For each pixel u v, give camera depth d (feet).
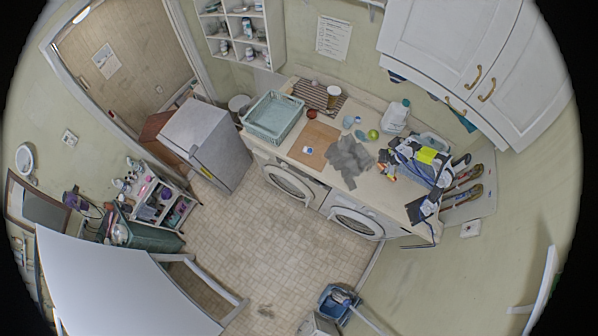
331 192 3.500
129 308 1.222
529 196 0.693
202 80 4.708
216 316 4.214
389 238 3.941
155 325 1.330
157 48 5.690
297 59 3.768
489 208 1.433
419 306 1.795
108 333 0.530
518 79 0.594
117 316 0.901
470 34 0.799
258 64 3.860
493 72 0.853
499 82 0.854
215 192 6.107
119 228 2.666
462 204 2.165
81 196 2.115
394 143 2.444
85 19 1.621
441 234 2.408
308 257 5.111
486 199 1.571
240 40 3.317
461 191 2.344
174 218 5.255
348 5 2.108
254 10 2.708
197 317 2.230
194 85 7.980
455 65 1.202
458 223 2.056
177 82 7.860
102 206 2.963
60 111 1.232
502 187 1.300
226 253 5.201
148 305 1.612
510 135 1.063
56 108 1.104
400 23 1.271
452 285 1.445
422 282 2.158
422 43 1.299
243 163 5.901
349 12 2.216
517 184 0.983
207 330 2.032
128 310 1.171
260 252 5.219
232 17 2.958
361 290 4.164
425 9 0.960
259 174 6.348
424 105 2.792
